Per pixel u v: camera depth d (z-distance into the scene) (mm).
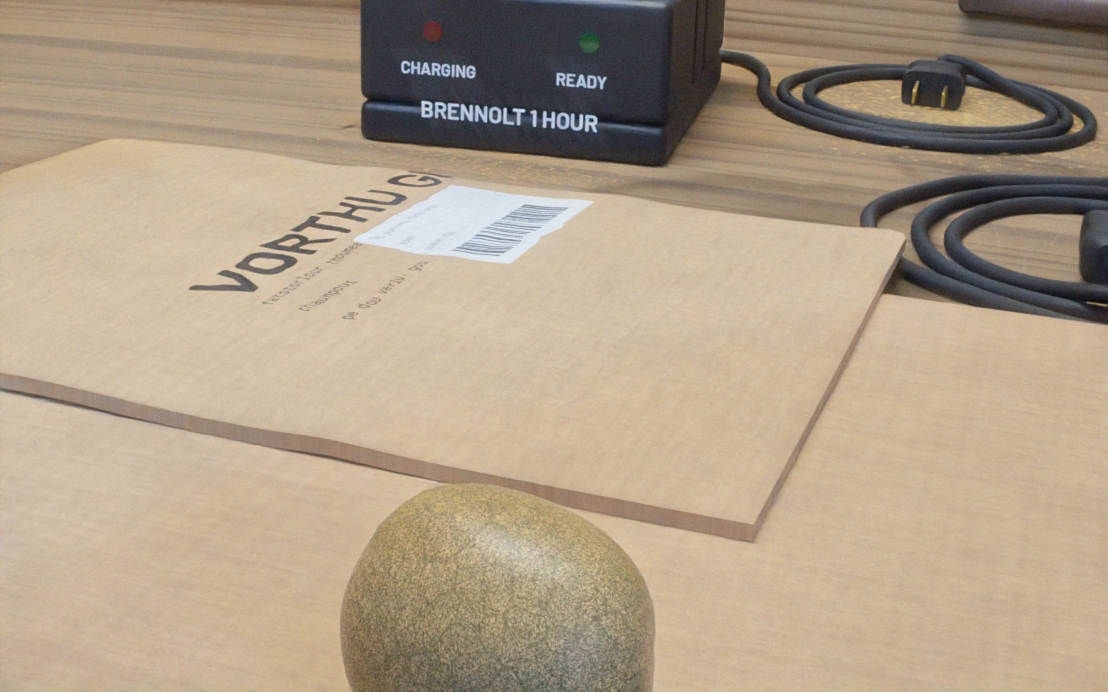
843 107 704
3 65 746
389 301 437
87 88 703
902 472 361
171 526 328
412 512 242
